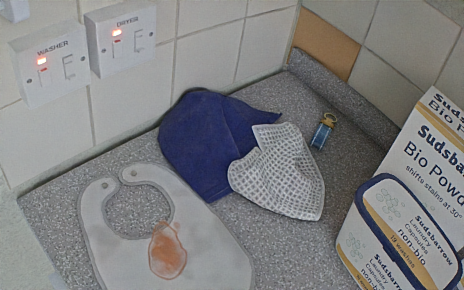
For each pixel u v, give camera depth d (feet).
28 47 1.301
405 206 1.459
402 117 1.938
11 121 1.632
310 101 2.350
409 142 1.530
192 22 1.810
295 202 1.886
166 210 1.880
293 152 1.953
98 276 1.676
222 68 2.228
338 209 1.889
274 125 2.101
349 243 1.612
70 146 1.980
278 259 1.737
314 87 2.397
